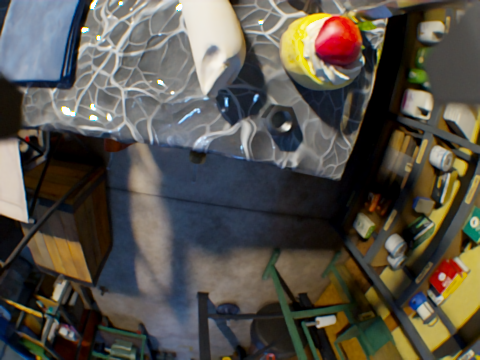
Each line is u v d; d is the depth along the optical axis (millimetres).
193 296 1693
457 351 487
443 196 822
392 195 1383
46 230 720
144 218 1271
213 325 1989
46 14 98
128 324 1846
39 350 591
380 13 106
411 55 901
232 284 1680
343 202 1470
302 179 1323
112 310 1697
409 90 972
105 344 1719
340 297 1581
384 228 1010
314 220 1496
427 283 730
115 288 1541
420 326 850
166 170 1157
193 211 1303
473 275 612
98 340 2055
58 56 127
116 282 1506
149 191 1195
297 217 1455
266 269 1621
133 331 1931
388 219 994
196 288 1645
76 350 1044
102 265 1069
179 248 1420
